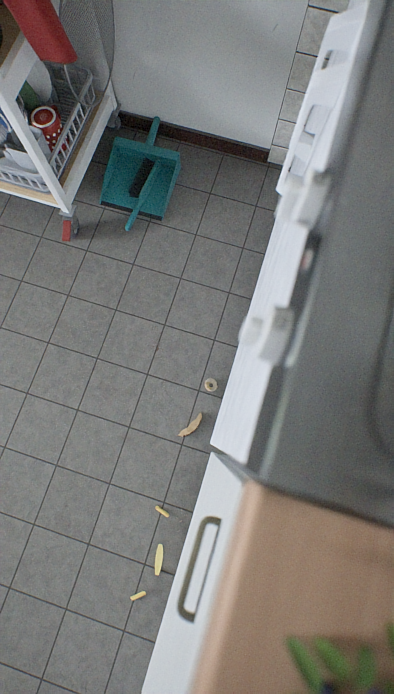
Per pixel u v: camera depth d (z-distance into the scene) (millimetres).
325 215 233
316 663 165
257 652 172
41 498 1028
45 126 1012
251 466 224
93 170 1275
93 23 960
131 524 1011
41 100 1084
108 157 1287
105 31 925
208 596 323
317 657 171
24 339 1136
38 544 1001
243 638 173
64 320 1149
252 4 844
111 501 1025
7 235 1219
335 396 194
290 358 204
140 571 984
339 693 168
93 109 1165
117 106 1222
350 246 214
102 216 1233
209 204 1242
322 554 181
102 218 1232
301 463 186
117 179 1263
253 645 172
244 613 175
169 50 1009
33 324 1147
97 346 1129
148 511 1019
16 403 1090
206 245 1206
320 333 202
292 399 194
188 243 1208
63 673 931
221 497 446
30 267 1192
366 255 213
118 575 982
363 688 168
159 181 1260
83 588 975
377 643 172
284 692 168
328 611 175
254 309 782
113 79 1155
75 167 1101
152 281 1178
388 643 172
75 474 1042
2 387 1101
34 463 1050
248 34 908
